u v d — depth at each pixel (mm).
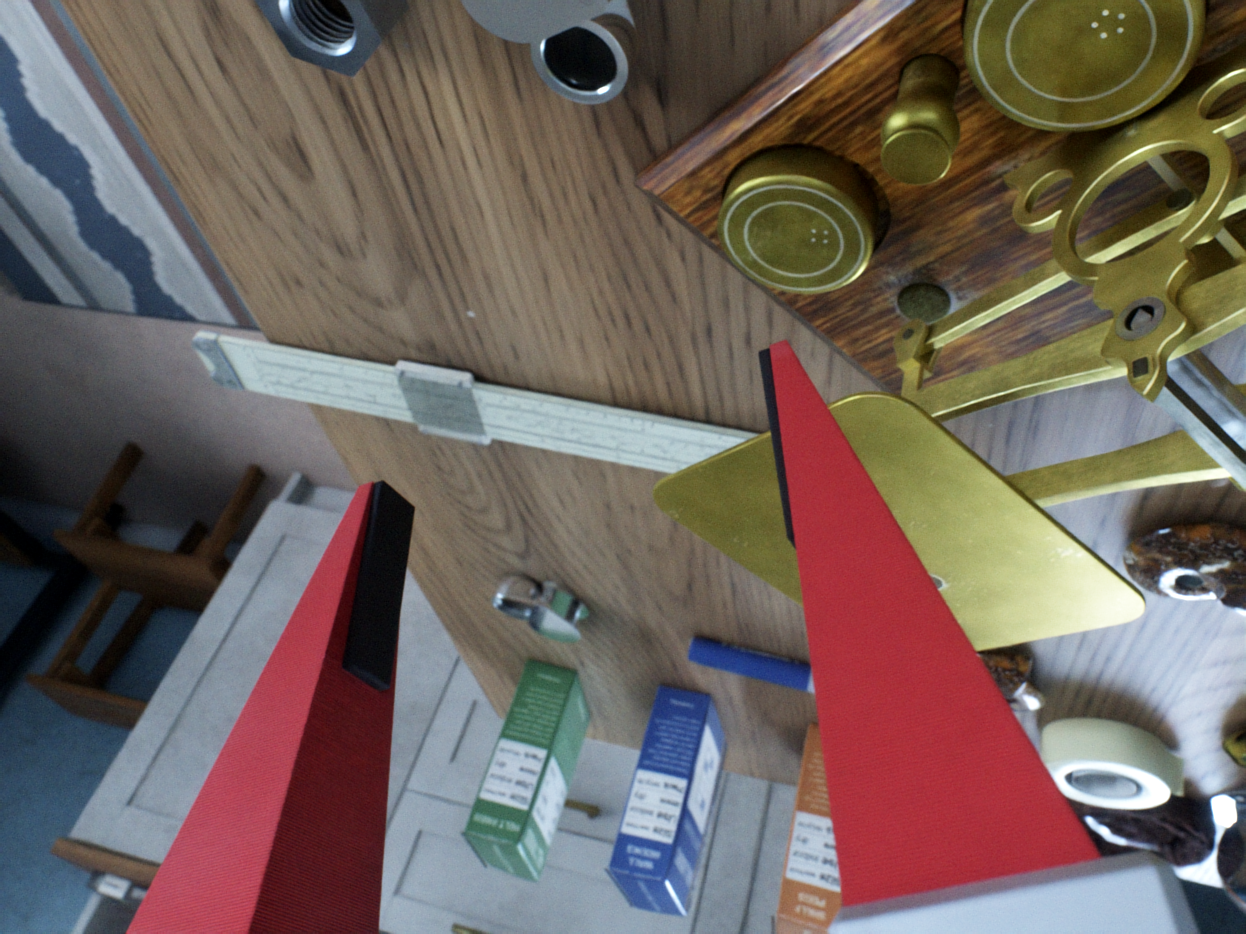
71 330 2002
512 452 420
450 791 1698
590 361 359
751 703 555
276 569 2037
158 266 1745
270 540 2076
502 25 244
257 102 305
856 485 123
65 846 1689
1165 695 431
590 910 1562
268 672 143
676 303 324
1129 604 219
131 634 2378
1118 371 182
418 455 443
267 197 338
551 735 559
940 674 102
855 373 327
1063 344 195
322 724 136
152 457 2353
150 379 2069
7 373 2220
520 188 304
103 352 2035
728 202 257
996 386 203
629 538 450
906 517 216
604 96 254
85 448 2414
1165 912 77
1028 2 199
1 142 1597
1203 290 176
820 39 234
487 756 1739
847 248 257
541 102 277
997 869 87
